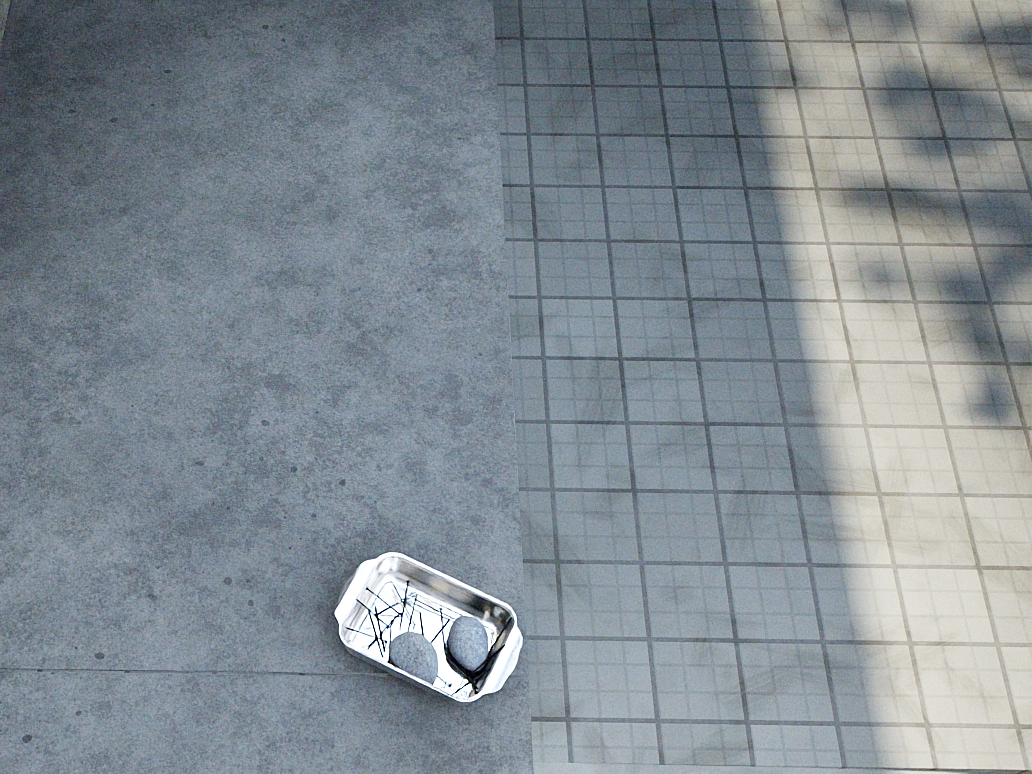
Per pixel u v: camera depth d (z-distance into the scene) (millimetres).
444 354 2272
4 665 1994
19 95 2570
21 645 2009
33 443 2184
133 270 2360
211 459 2170
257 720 1952
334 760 1923
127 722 1950
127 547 2091
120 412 2214
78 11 2685
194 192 2450
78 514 2119
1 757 1924
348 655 2002
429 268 2363
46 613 2035
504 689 1976
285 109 2552
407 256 2376
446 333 2294
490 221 2416
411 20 2672
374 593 1977
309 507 2126
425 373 2253
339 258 2374
